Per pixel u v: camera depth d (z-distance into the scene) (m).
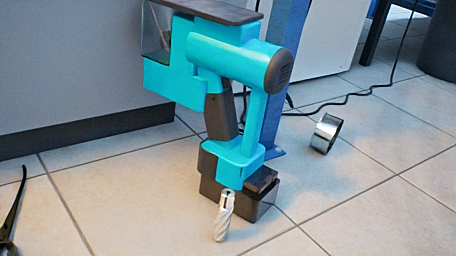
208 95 0.626
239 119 0.936
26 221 0.582
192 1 0.598
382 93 1.206
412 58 1.560
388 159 0.883
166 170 0.732
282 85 0.571
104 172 0.701
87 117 0.732
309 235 0.647
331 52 1.185
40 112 0.672
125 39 0.703
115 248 0.565
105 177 0.690
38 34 0.610
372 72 1.353
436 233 0.696
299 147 0.870
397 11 2.305
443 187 0.822
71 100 0.696
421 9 1.710
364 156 0.879
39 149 0.716
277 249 0.609
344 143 0.914
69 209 0.617
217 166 0.637
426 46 1.415
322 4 1.055
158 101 0.814
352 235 0.660
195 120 0.902
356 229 0.674
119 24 0.682
